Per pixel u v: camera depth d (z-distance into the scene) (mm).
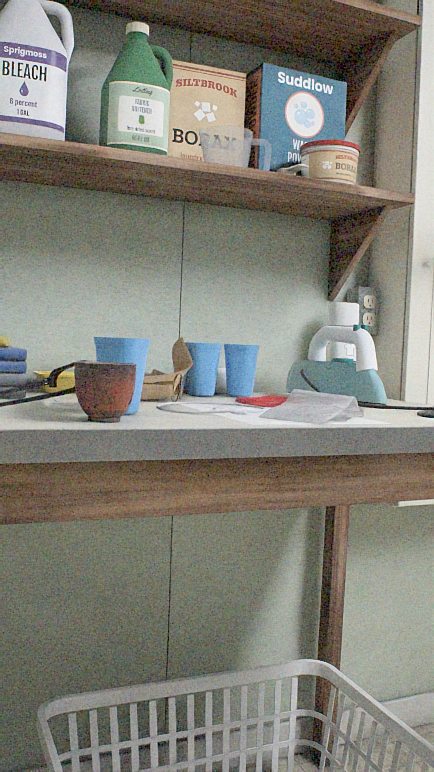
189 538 1479
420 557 1726
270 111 1360
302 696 1619
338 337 1314
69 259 1342
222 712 1539
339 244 1524
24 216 1304
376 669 1698
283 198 1353
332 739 1564
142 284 1402
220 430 795
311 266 1550
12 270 1302
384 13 1291
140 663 1455
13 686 1354
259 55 1467
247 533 1532
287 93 1373
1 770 1355
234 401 1218
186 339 1446
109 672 1430
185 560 1479
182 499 832
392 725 1246
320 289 1562
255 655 1562
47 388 1224
